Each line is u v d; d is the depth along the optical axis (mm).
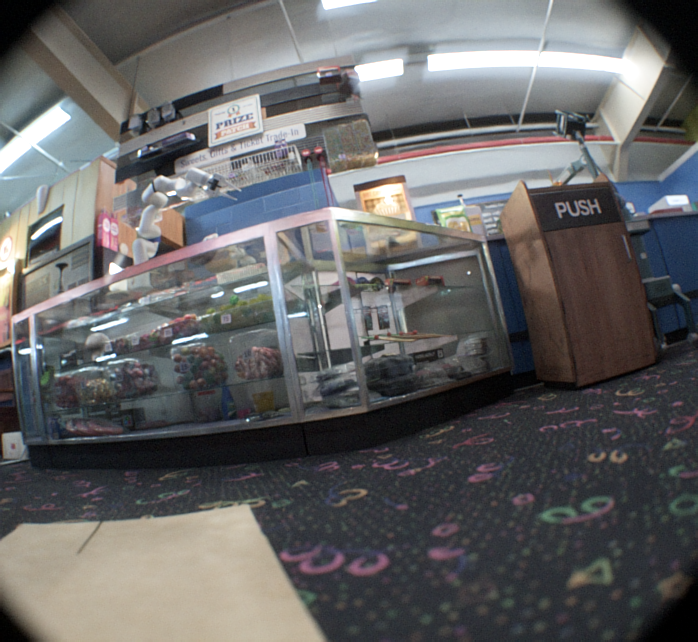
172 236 4201
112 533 691
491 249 2436
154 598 412
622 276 1602
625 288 1595
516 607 304
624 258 1606
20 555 480
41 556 501
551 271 1669
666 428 658
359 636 322
